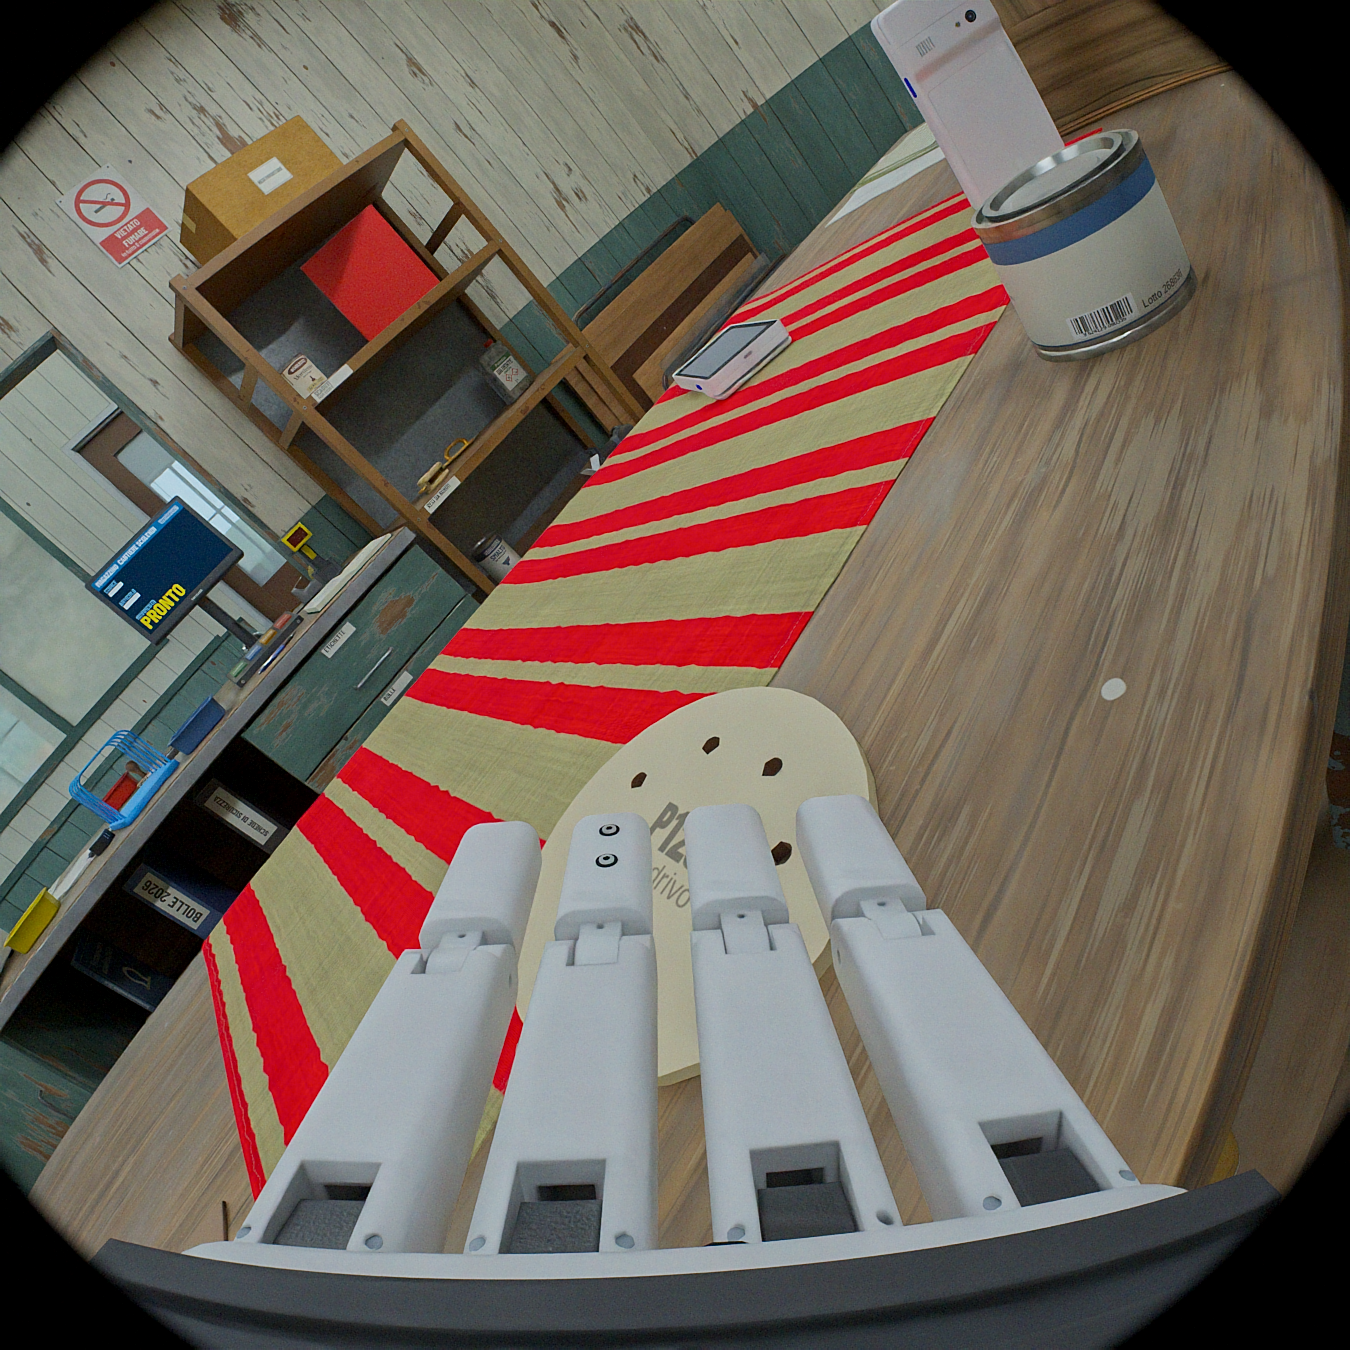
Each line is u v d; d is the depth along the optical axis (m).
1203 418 0.227
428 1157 0.061
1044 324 0.301
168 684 2.989
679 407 0.708
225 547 1.807
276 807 1.923
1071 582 0.220
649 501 0.560
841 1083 0.065
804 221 2.924
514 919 0.104
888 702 0.238
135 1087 0.440
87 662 5.322
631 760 0.301
